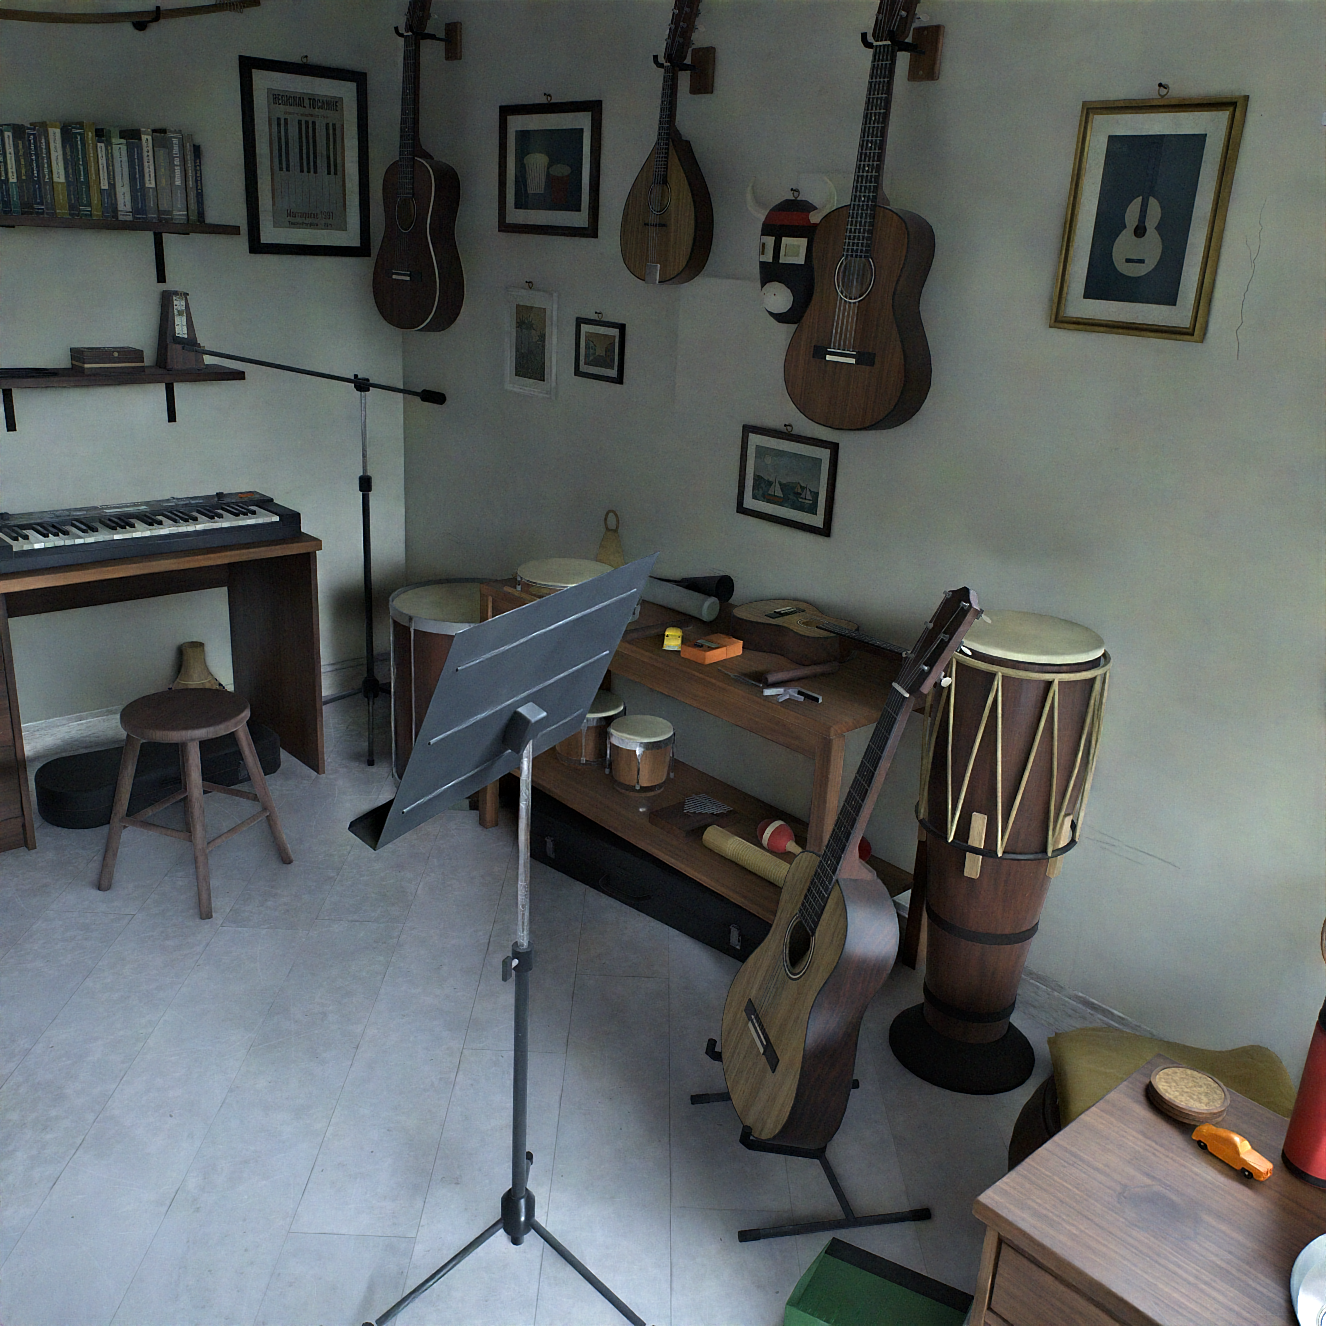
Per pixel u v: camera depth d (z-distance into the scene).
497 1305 1.924
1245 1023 2.368
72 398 3.517
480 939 2.904
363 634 4.374
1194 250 2.168
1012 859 2.287
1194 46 2.115
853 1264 2.031
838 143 2.697
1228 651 2.261
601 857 3.097
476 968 2.790
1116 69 2.221
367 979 2.728
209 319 3.712
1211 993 2.409
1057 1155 1.493
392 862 3.229
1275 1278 1.329
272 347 3.866
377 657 4.428
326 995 2.664
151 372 3.467
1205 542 2.256
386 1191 2.137
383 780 3.697
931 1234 2.109
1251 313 2.125
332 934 2.891
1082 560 2.445
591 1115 2.348
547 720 1.785
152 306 3.593
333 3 3.699
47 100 3.273
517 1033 1.821
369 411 4.149
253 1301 1.907
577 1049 2.534
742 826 3.042
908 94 2.546
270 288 3.810
